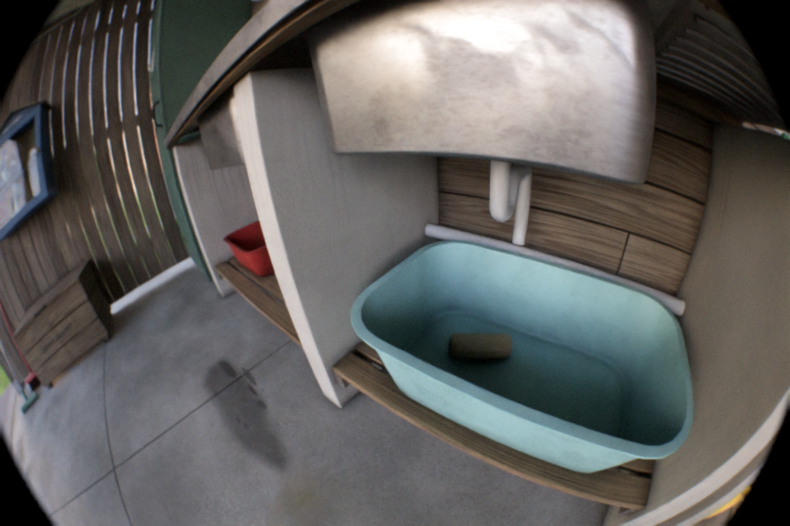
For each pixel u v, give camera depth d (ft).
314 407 2.360
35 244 1.711
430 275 2.335
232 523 1.207
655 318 1.271
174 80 2.610
